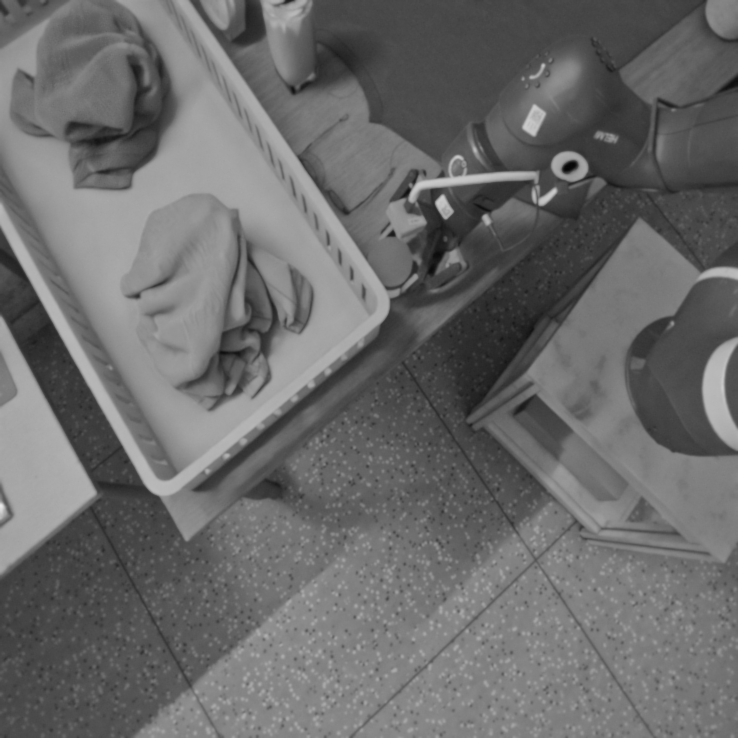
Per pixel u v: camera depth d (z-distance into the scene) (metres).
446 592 1.526
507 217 0.866
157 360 0.738
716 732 1.478
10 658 1.463
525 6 0.933
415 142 0.881
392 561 1.537
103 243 0.834
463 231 0.709
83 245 0.832
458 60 0.909
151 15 0.908
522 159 0.617
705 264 1.724
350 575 1.527
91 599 1.497
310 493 1.564
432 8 0.926
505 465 1.593
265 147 0.819
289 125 0.884
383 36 0.913
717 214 1.757
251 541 1.536
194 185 0.855
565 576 1.542
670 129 0.611
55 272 0.795
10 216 0.738
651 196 1.761
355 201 0.864
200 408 0.793
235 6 0.837
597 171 0.645
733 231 1.748
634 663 1.505
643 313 1.050
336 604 1.512
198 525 0.769
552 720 1.473
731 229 1.749
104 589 1.503
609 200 1.754
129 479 1.558
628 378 1.016
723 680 1.502
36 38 0.895
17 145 0.859
